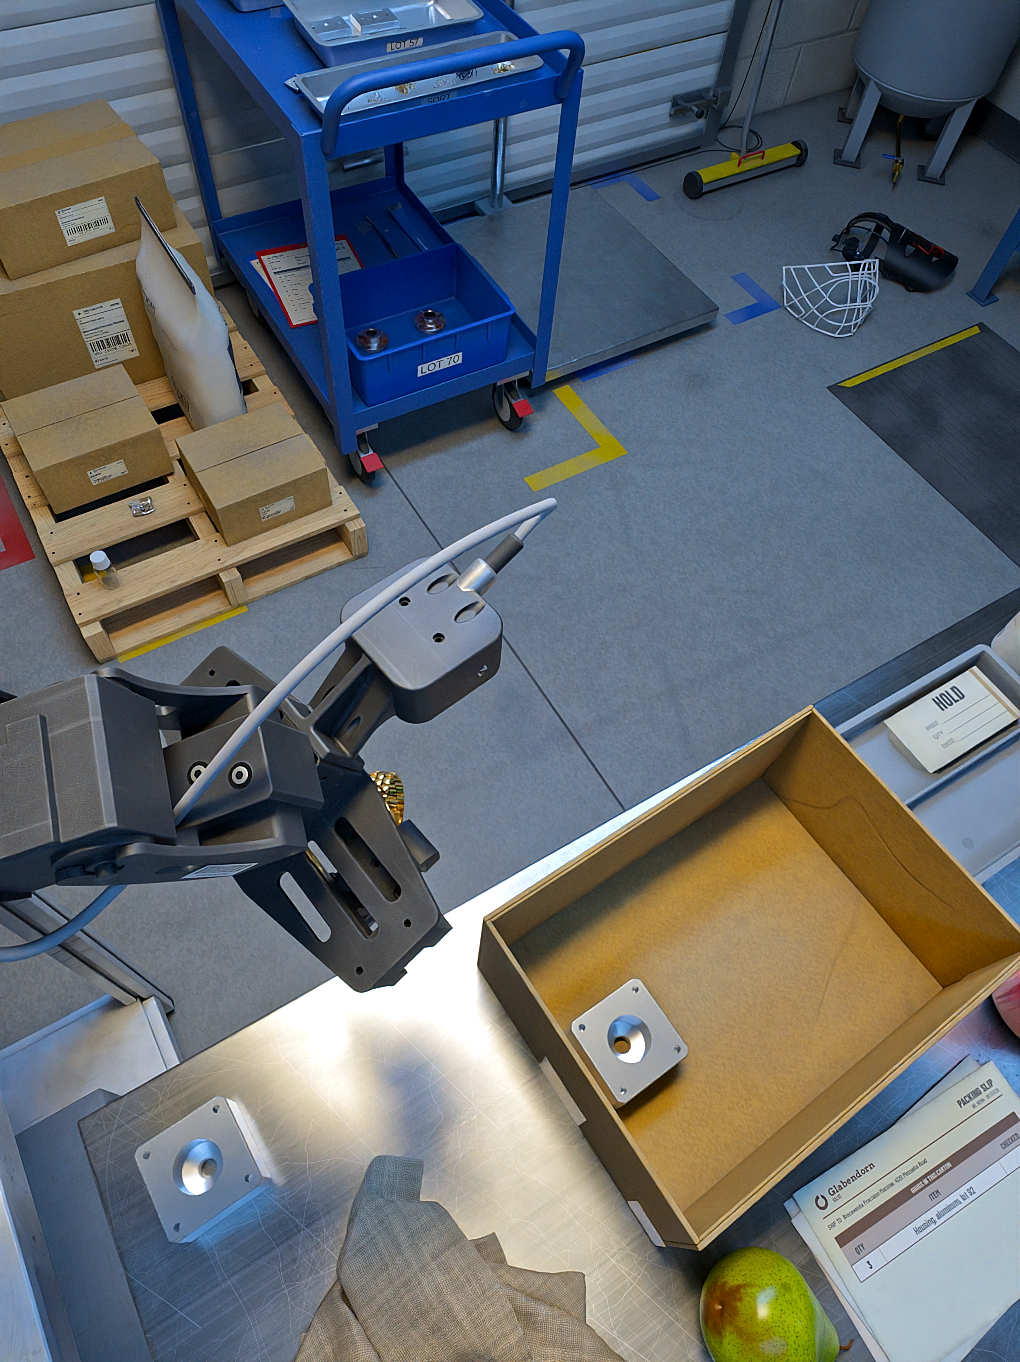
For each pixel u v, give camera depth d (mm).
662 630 1962
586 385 2356
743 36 2853
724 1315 534
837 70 3176
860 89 3061
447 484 2145
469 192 2670
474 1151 623
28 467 1955
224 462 1822
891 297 2636
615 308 2396
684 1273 594
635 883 727
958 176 3005
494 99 1507
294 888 1616
